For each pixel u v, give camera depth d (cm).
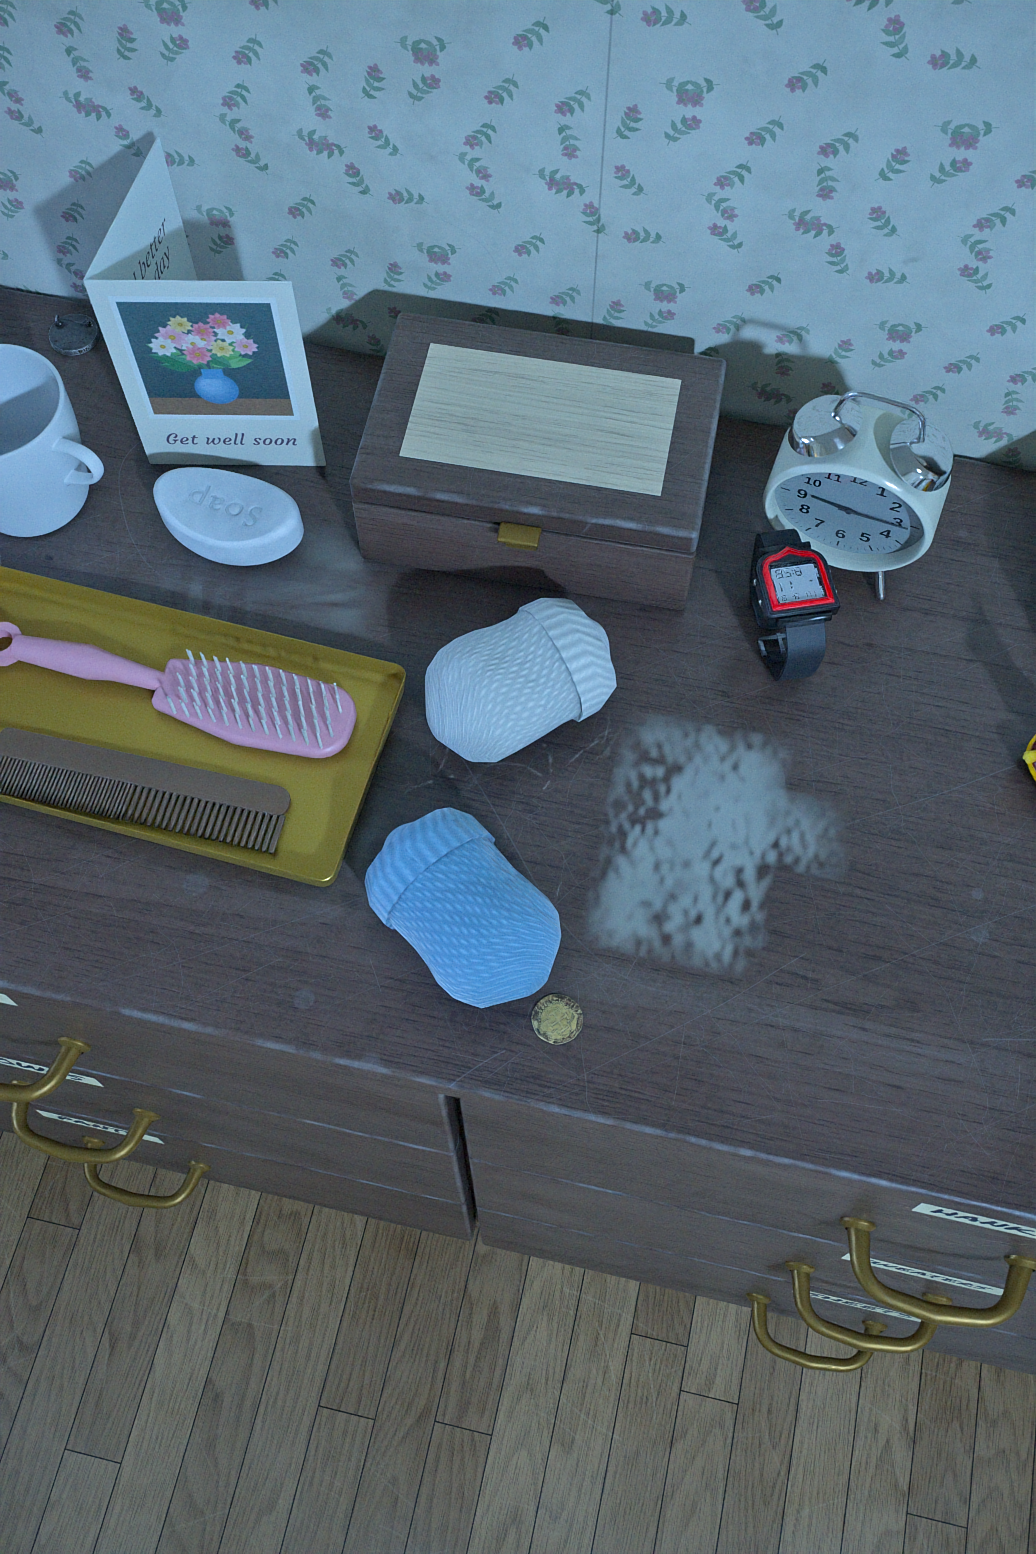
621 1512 138.9
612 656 87.1
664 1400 143.1
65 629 87.7
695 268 85.2
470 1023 77.4
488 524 83.8
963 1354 124.5
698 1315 146.5
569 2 71.8
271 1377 144.1
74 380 96.2
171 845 81.0
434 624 88.0
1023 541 90.5
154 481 92.7
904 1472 140.3
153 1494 139.7
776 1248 99.5
